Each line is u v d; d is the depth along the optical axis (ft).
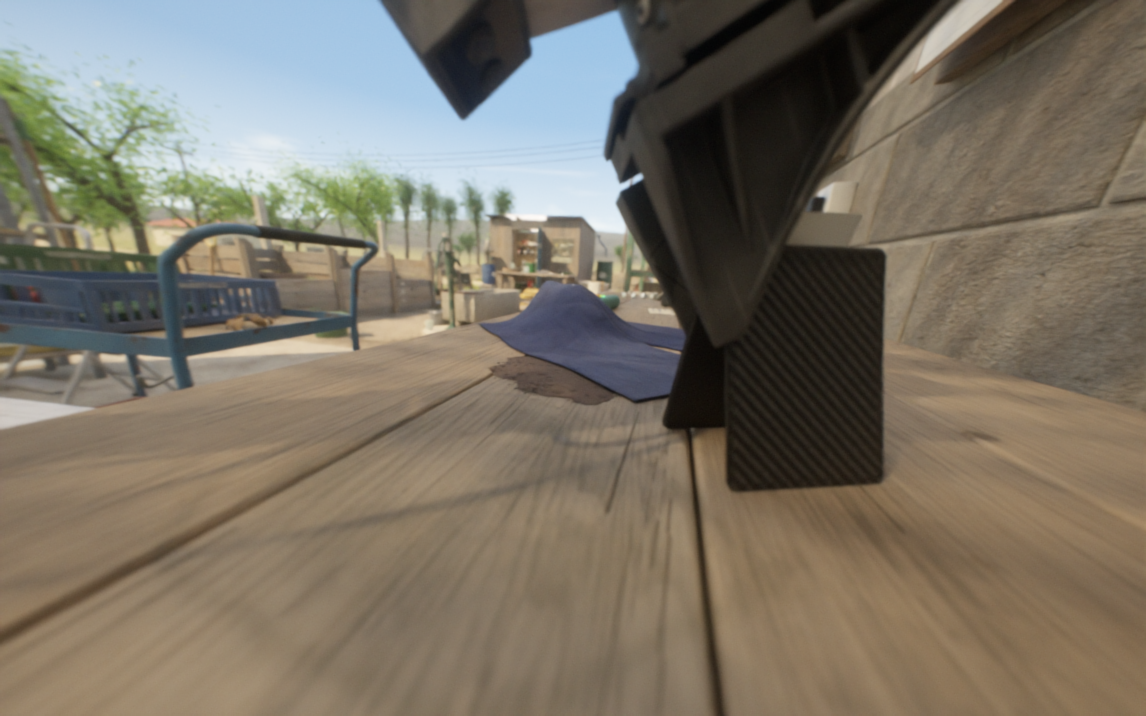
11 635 0.292
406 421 0.643
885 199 2.259
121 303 3.324
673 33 0.331
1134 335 1.048
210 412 0.639
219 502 0.417
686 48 0.350
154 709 0.240
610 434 0.619
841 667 0.277
